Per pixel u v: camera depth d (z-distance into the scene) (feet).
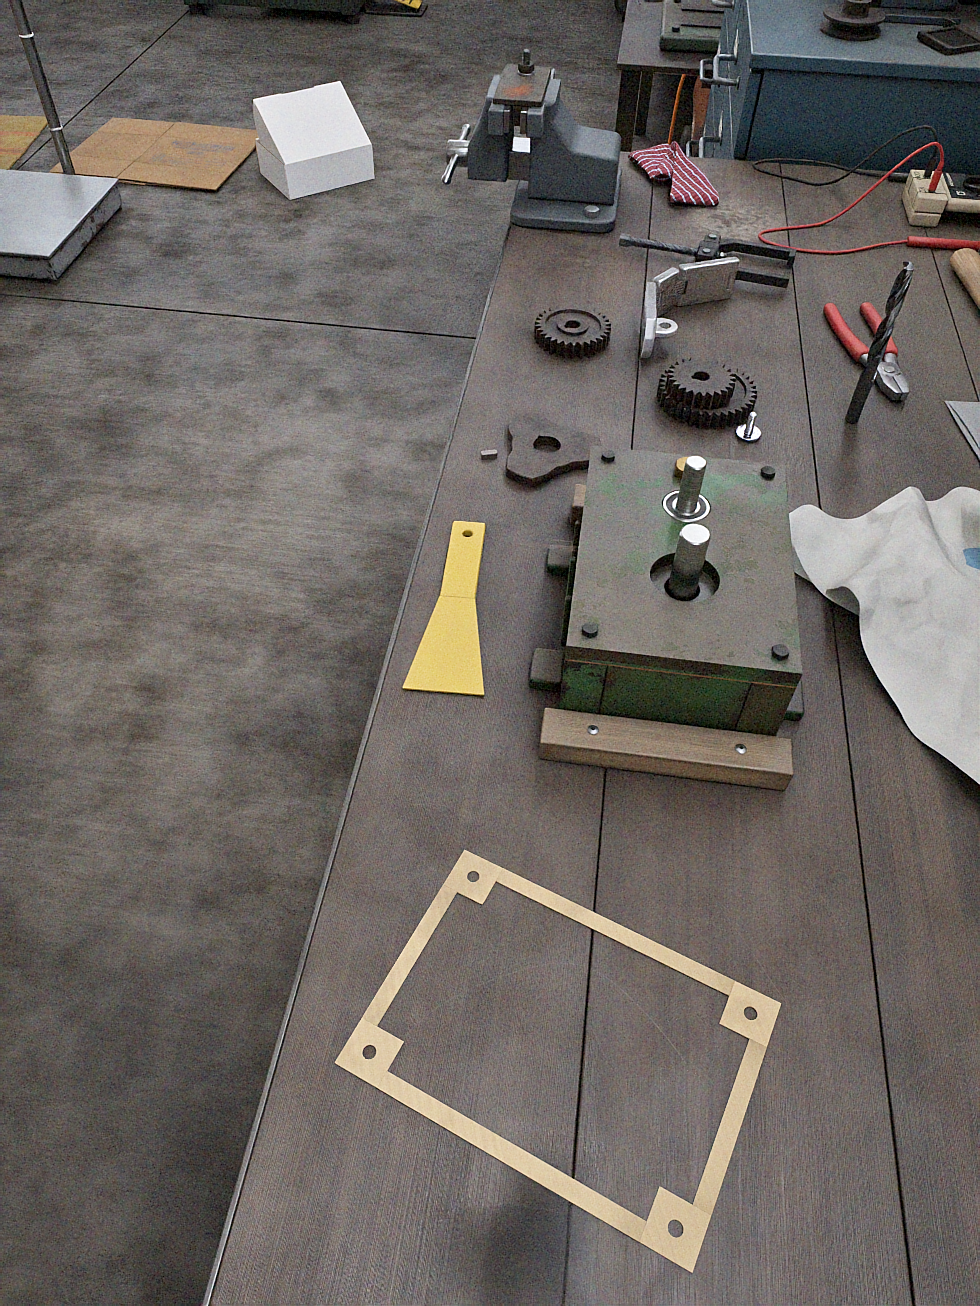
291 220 9.768
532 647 2.360
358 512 6.890
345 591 6.378
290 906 4.920
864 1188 1.597
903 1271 1.521
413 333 8.457
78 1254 3.922
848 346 3.200
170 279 8.979
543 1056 1.729
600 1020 1.772
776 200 3.957
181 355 8.162
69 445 7.350
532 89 3.579
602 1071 1.713
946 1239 1.550
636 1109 1.673
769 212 3.886
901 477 2.803
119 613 6.226
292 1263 1.518
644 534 2.212
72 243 9.039
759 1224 1.561
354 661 5.986
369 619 6.217
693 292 3.373
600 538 2.201
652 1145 1.636
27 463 7.204
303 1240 1.539
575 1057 1.728
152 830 5.196
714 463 2.384
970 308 3.421
